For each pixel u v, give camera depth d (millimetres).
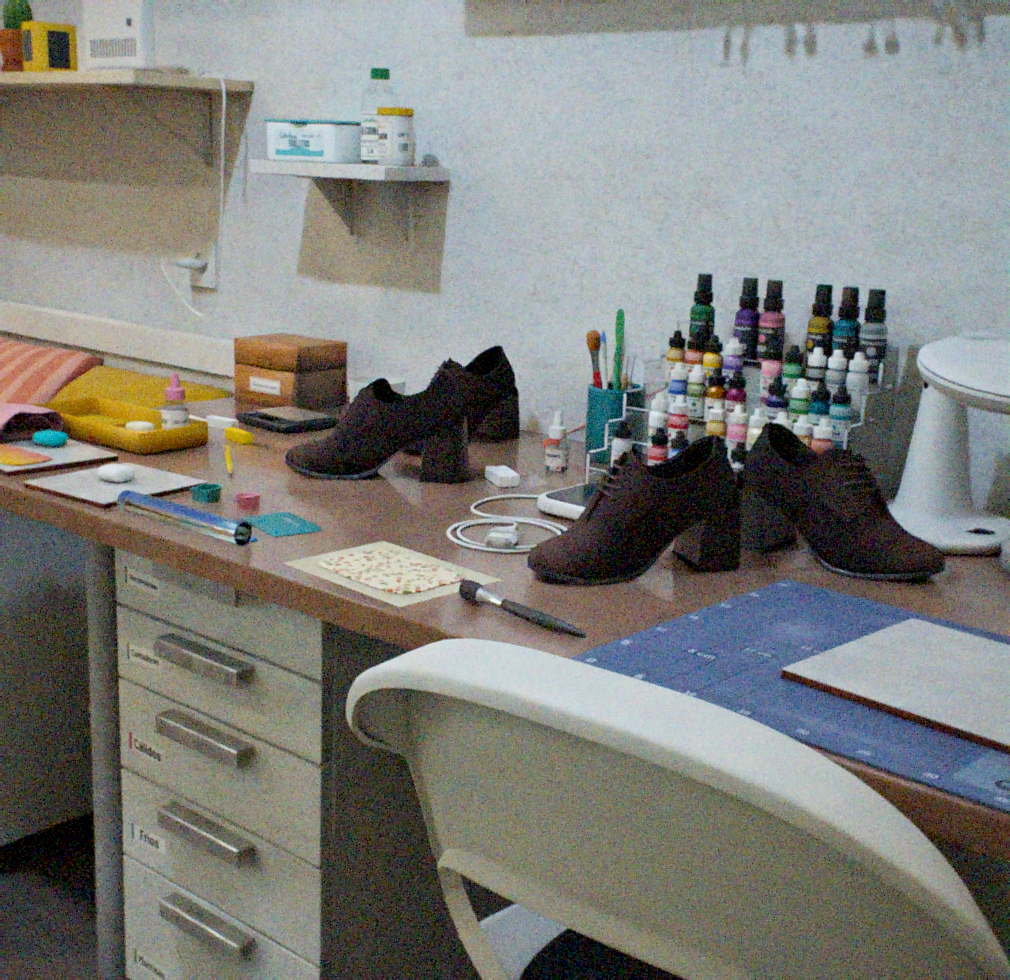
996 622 1294
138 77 2260
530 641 1201
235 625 1658
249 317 2536
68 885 2236
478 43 2086
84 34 2732
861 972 865
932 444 1571
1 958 2037
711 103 1840
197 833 1729
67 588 2236
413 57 2176
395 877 1719
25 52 2556
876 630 1250
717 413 1693
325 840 1619
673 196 1900
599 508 1379
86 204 2817
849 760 984
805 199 1772
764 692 1095
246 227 2502
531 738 950
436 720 1037
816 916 860
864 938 854
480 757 1000
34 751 2244
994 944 778
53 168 2874
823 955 870
